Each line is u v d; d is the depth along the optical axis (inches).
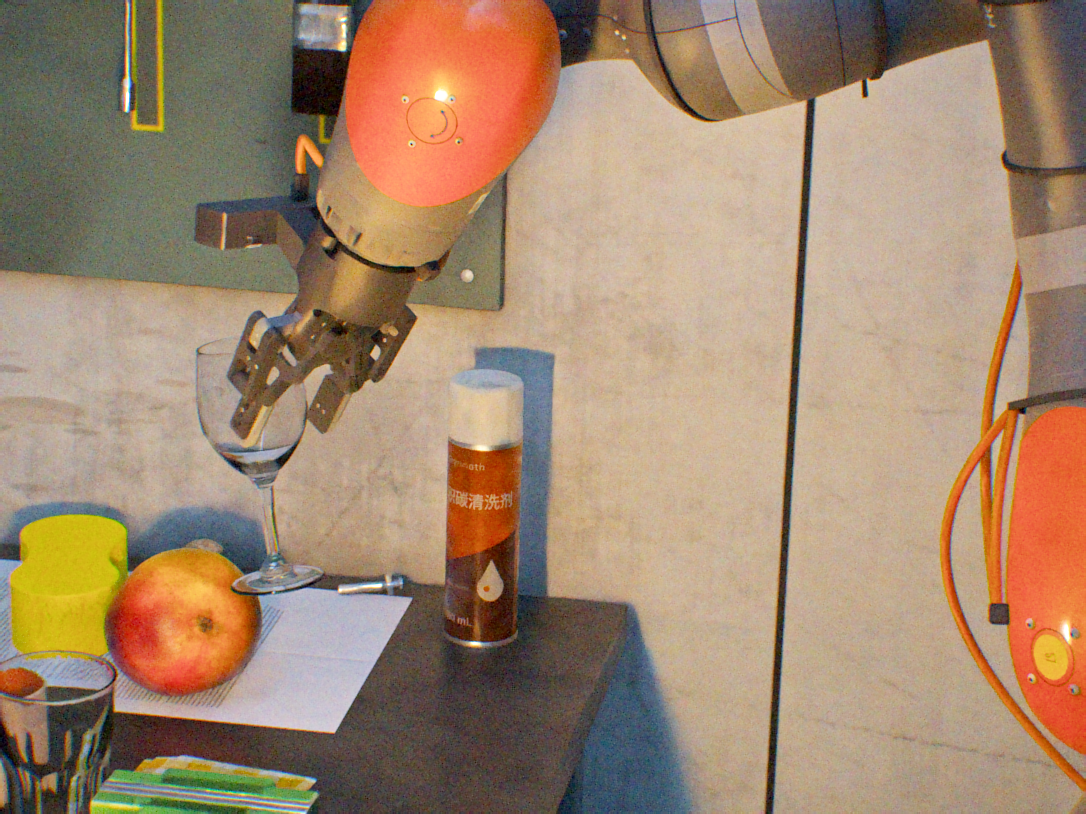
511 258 100.22
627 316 100.09
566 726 92.39
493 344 101.27
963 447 99.30
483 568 97.37
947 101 95.88
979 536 100.14
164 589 91.24
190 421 104.22
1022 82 65.68
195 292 102.71
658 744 104.66
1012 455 99.07
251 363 74.87
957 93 95.74
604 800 105.71
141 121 100.42
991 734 102.23
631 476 101.80
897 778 103.37
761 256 98.59
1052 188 66.41
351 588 102.11
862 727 103.03
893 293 98.14
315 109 97.06
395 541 104.17
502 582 97.77
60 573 97.03
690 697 103.89
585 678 96.08
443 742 90.94
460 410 96.02
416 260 73.53
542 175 99.14
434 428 102.60
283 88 99.15
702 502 101.61
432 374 102.01
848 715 102.99
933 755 102.86
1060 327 66.93
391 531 104.08
